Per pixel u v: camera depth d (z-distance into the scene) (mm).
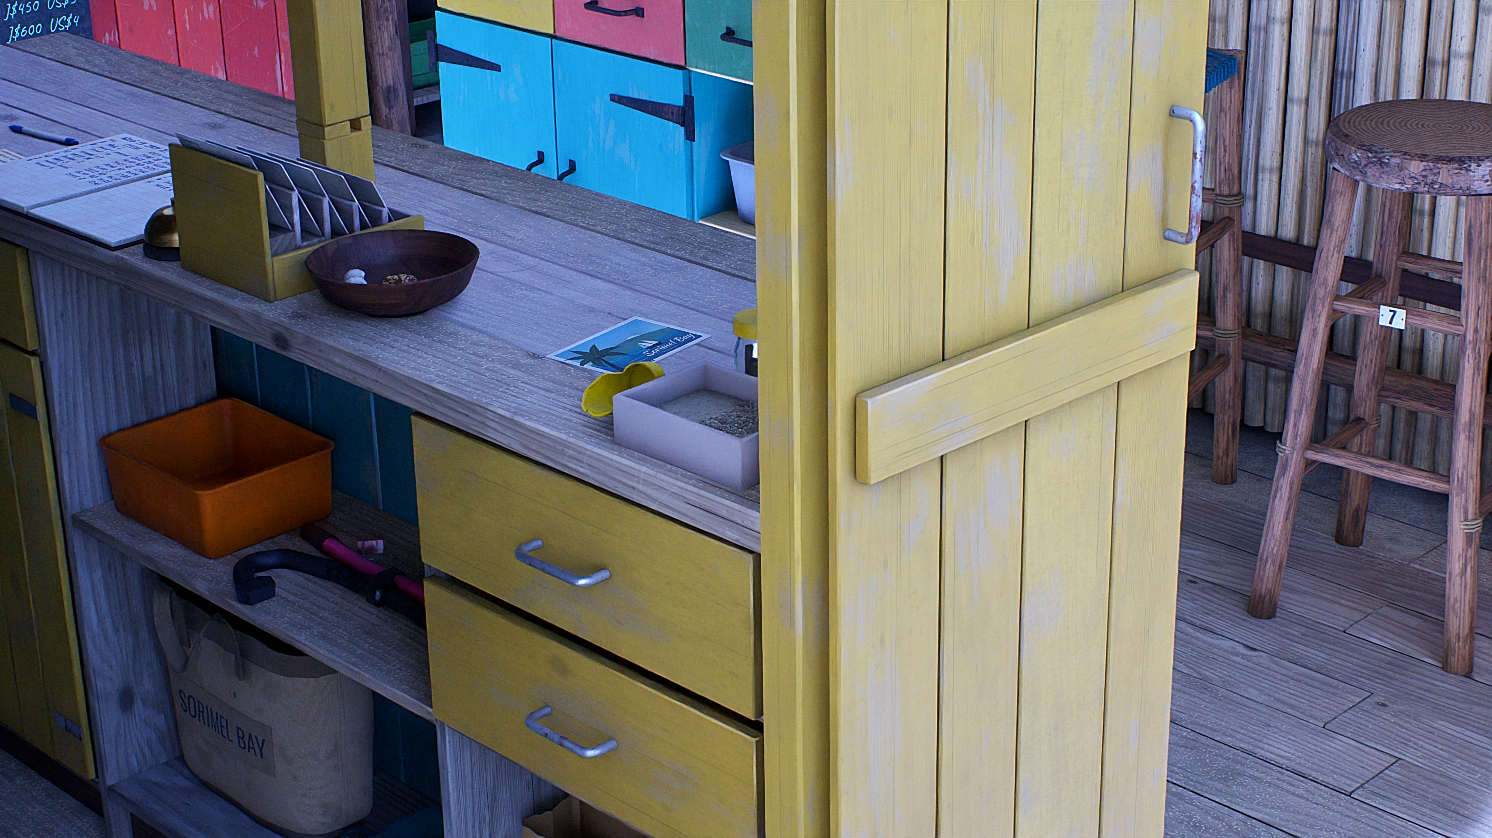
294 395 3315
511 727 2606
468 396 2489
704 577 2302
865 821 2275
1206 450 4637
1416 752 3606
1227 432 4452
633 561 2373
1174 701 3759
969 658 2317
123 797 3370
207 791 3377
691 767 2401
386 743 3402
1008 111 2142
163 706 3430
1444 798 3490
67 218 3023
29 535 3309
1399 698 3756
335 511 3232
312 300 2761
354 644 2887
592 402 2404
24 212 3060
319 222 2797
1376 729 3669
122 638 3351
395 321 2693
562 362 2576
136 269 2891
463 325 2684
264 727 3172
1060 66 2174
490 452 2491
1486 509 3797
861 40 1992
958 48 2075
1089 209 2258
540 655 2530
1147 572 2486
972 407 2188
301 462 3150
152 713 3420
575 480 2408
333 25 2965
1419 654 3884
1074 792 2501
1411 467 3804
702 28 4443
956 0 2057
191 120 3457
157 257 2896
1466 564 3764
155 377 3278
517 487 2475
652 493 2316
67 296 3152
